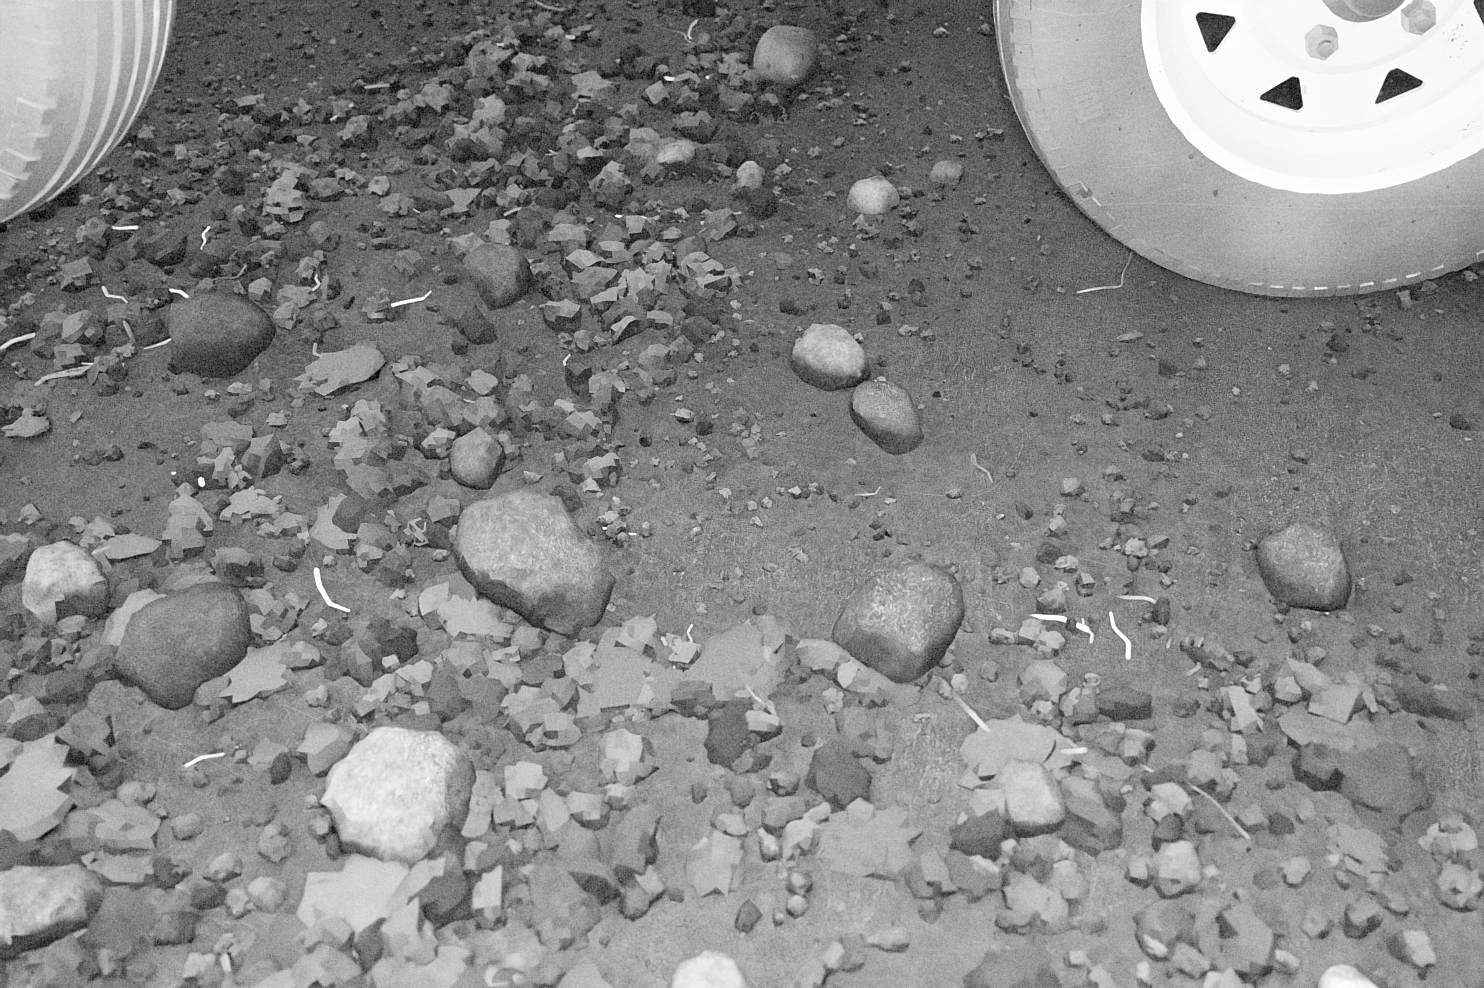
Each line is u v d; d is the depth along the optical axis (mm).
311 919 655
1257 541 879
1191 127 1020
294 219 1220
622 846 682
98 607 833
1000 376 1030
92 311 1137
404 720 761
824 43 1559
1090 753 740
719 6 1657
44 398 1029
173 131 1403
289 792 742
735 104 1388
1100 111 1002
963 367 1041
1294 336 1061
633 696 774
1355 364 1030
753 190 1241
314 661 805
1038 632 807
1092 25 963
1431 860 688
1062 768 732
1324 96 1041
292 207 1220
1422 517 897
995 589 849
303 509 922
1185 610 830
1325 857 691
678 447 975
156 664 769
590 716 769
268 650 809
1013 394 1011
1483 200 1016
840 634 790
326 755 746
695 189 1283
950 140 1347
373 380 1045
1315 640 807
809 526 903
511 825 712
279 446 936
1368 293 1109
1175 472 935
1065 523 884
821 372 1011
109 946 660
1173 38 1005
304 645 805
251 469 925
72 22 603
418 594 862
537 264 1157
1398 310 1088
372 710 778
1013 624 825
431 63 1511
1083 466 943
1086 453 954
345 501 893
